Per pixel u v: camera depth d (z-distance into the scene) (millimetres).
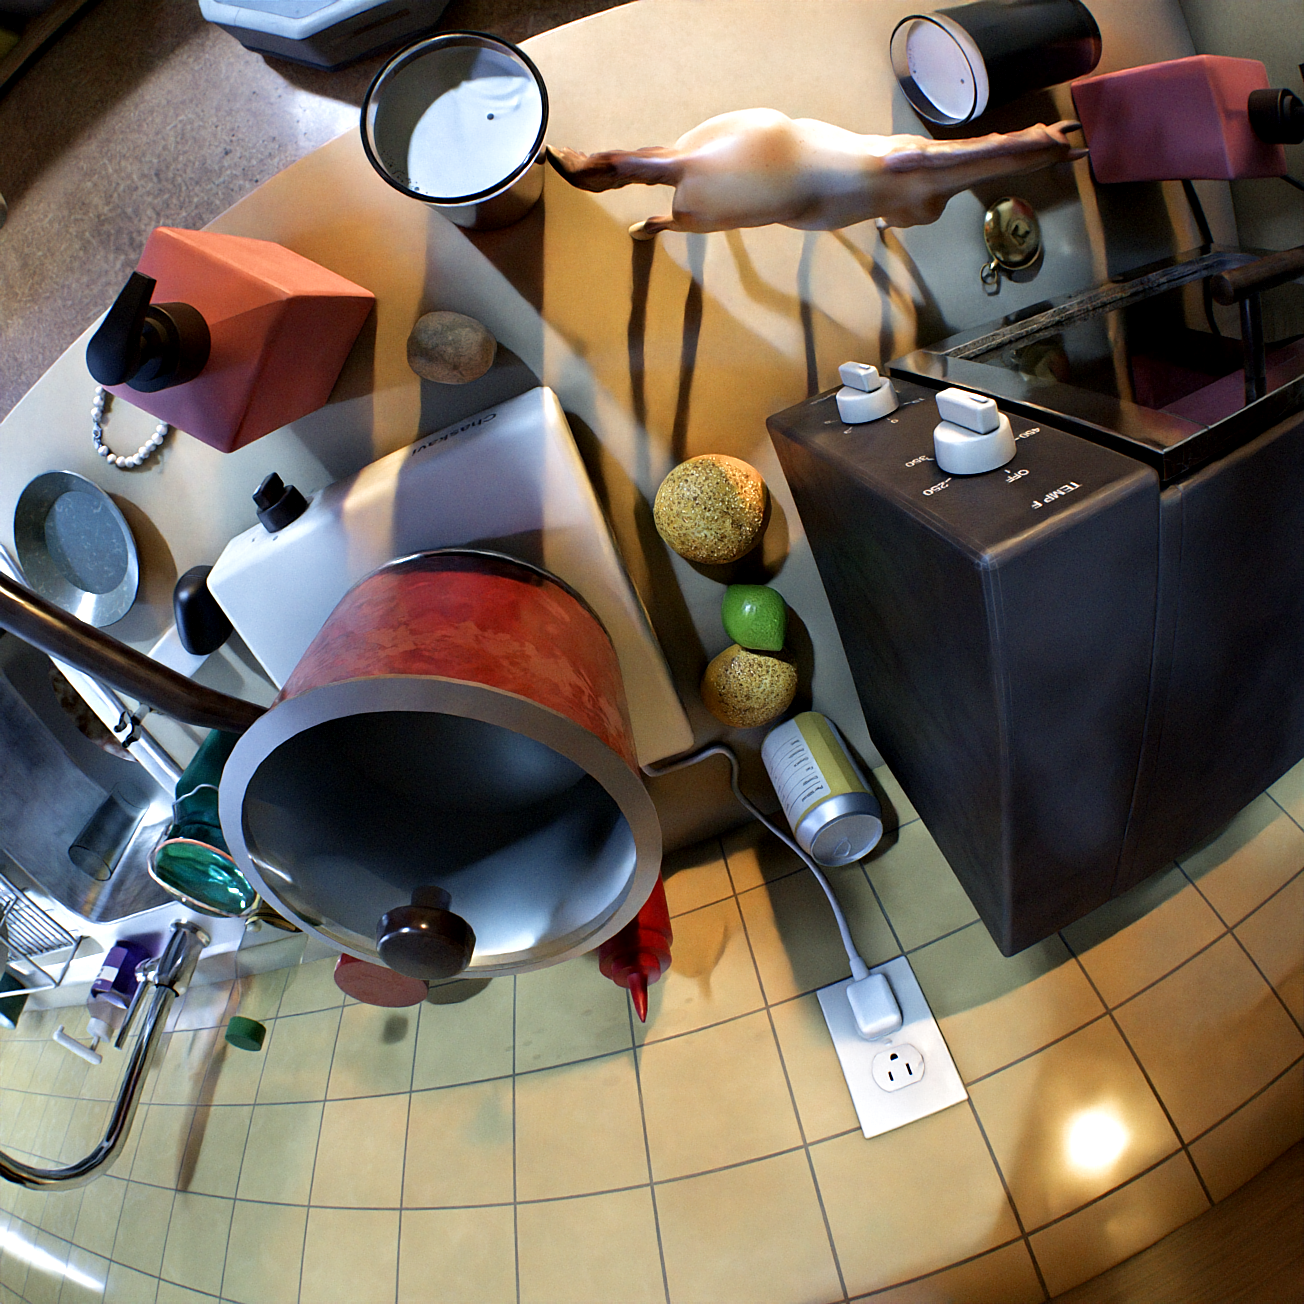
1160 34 225
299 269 250
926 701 274
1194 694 203
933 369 287
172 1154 423
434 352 291
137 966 532
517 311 327
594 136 281
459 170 198
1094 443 176
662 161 205
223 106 794
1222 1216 121
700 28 250
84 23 589
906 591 237
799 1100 337
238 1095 478
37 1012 701
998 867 252
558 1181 342
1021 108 273
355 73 816
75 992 665
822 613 450
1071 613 172
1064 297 301
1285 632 196
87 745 635
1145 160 243
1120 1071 252
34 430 307
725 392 363
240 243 230
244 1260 313
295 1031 535
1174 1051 240
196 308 193
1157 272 278
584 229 307
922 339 354
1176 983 271
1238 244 312
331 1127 426
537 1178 347
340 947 284
